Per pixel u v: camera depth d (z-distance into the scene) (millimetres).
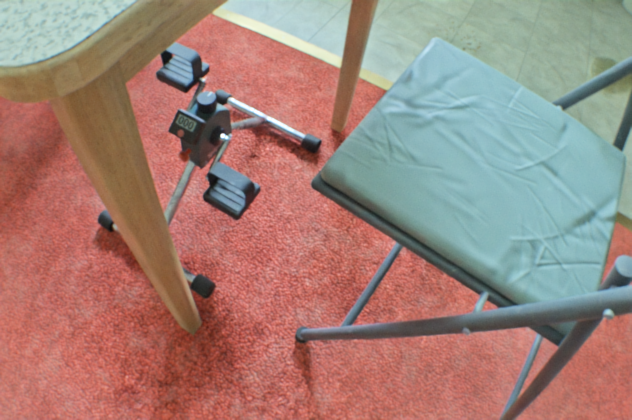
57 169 1013
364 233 998
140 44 324
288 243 970
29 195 969
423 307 920
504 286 451
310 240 978
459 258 465
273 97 1182
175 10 240
